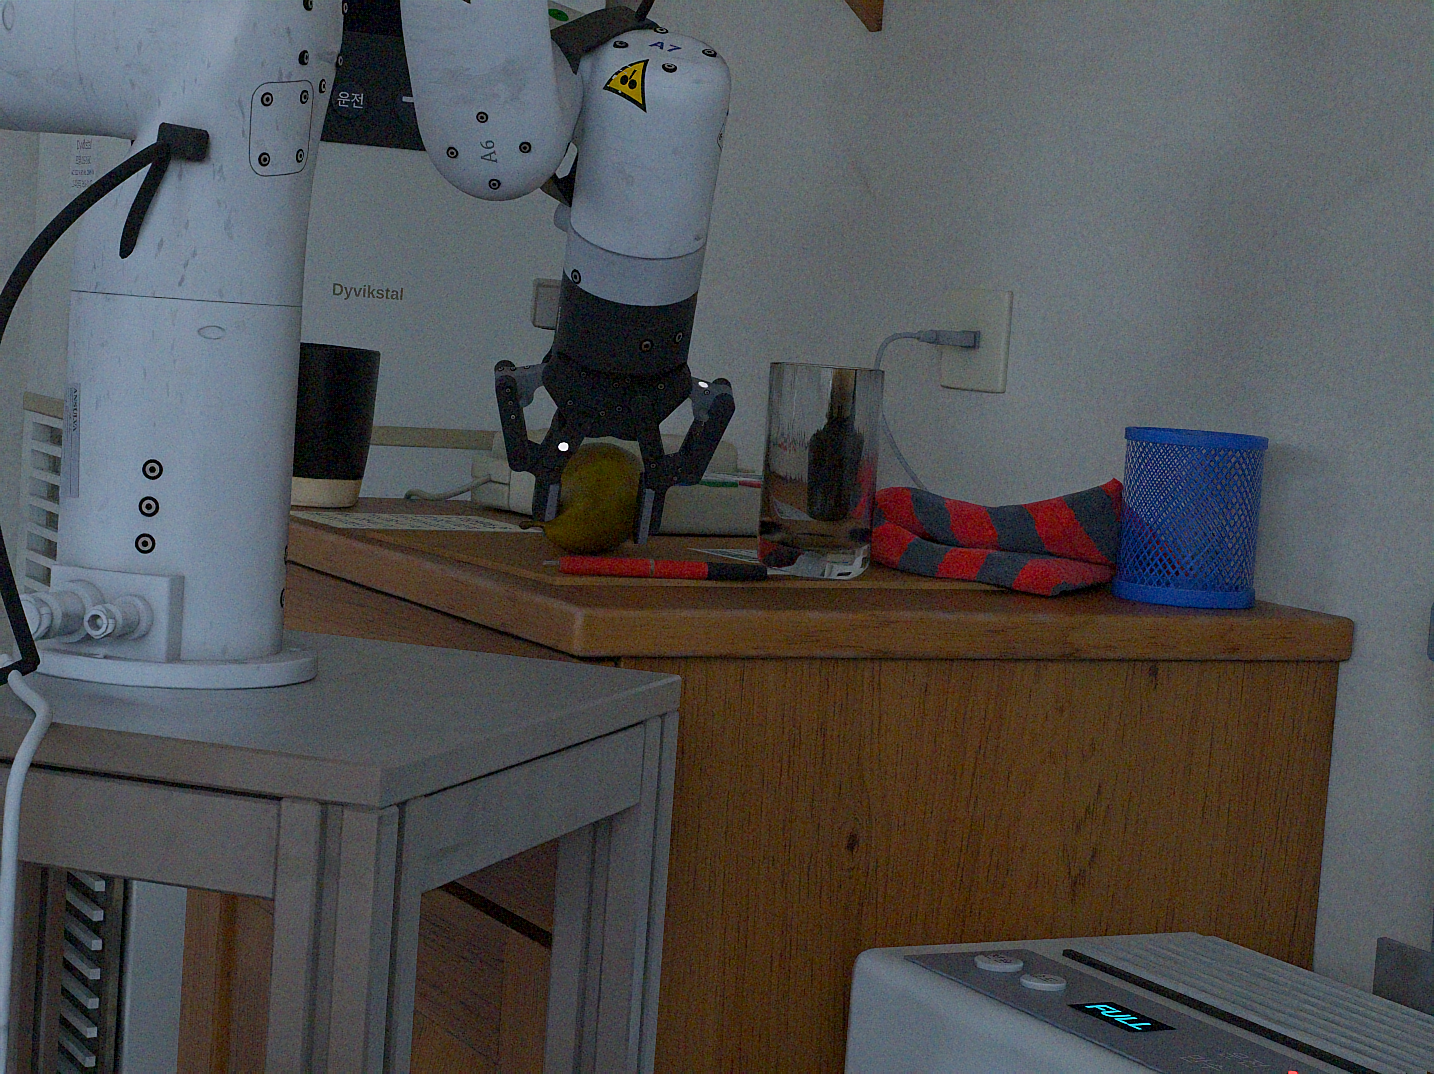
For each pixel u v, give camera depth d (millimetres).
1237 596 1616
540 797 1141
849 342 2126
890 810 1497
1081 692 1548
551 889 1432
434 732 1073
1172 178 1784
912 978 1366
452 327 2376
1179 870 1592
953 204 2005
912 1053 1358
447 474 2387
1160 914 1589
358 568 1644
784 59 2223
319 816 1001
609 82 1466
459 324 2378
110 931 2297
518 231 2395
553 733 1143
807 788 1472
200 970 1915
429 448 2377
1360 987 1613
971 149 1986
